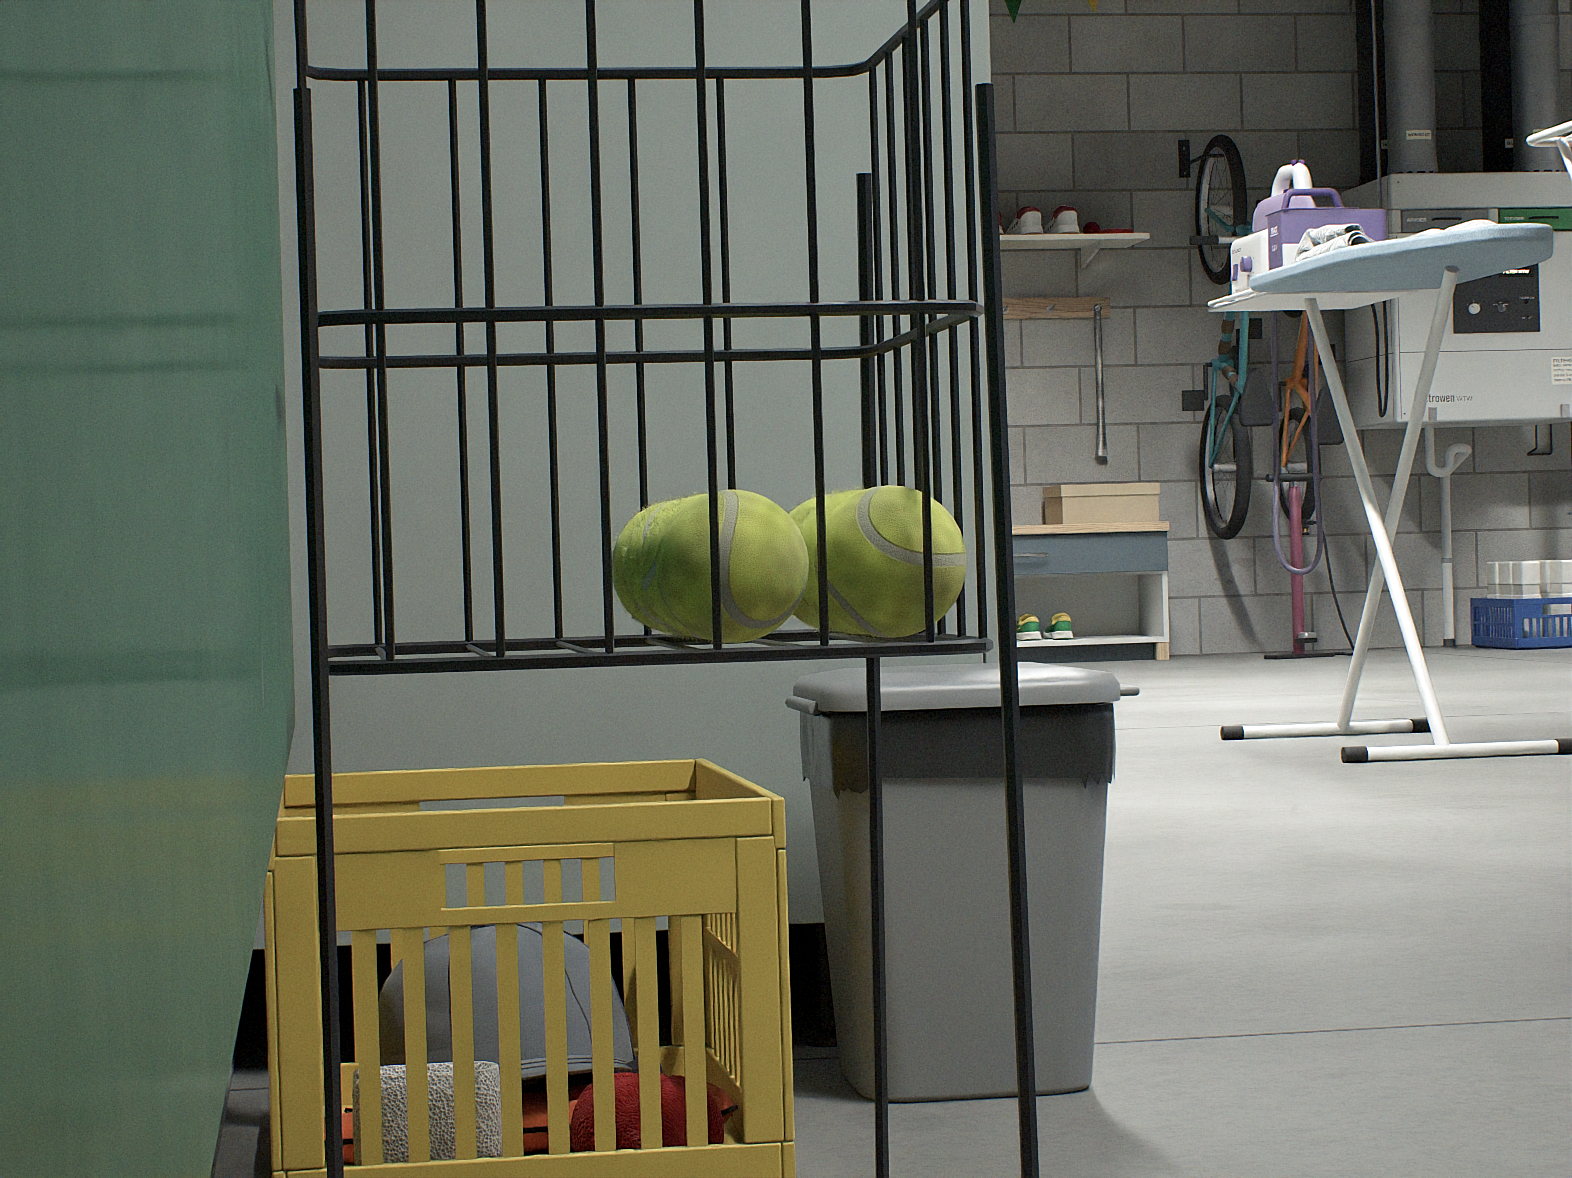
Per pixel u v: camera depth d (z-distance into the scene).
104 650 0.238
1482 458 10.805
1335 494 10.726
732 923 2.006
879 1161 1.585
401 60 2.308
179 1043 0.332
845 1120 2.079
